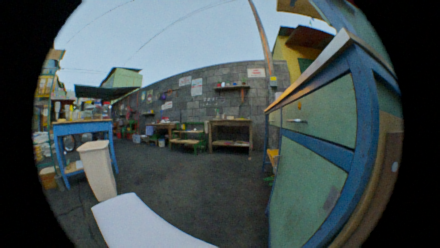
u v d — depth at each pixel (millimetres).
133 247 133
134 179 911
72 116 357
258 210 607
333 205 63
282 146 463
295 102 297
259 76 2063
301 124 258
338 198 60
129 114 3808
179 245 236
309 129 207
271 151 1105
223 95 2371
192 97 2625
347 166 65
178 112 2821
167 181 1015
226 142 2110
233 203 722
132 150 2008
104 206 265
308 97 203
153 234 250
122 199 405
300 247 77
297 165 262
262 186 926
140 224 277
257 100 2132
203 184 1021
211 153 2064
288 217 214
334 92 100
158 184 926
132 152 1866
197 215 585
